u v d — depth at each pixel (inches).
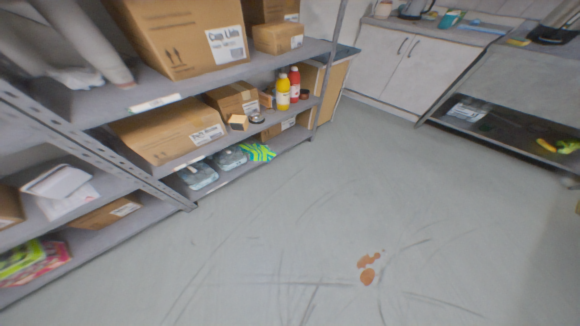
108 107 22.98
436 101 70.24
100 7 26.95
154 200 47.53
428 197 55.42
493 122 67.76
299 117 69.43
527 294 40.31
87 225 39.36
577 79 42.44
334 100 66.70
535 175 61.55
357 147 68.52
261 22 35.45
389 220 50.57
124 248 44.81
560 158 56.67
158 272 41.71
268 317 37.06
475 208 53.37
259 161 56.50
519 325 36.96
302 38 35.85
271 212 51.45
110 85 26.40
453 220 50.91
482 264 43.96
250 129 43.18
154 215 44.96
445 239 47.56
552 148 57.74
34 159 35.06
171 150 34.78
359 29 66.83
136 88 26.00
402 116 80.42
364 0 58.17
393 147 68.86
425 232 48.63
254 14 35.26
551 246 46.92
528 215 52.26
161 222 49.08
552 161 55.82
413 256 44.82
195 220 49.59
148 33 21.61
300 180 58.55
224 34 26.65
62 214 29.07
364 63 72.67
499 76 50.03
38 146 34.03
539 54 43.25
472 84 54.70
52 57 27.53
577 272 43.23
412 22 57.90
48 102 23.44
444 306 38.70
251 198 54.14
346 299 39.16
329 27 57.22
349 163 63.45
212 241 46.22
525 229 49.64
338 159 64.54
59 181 28.92
